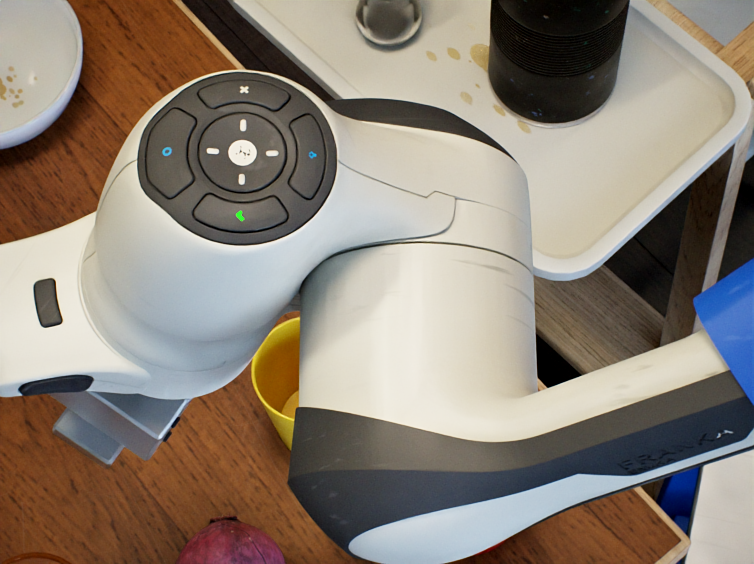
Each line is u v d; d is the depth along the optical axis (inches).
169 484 44.80
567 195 48.53
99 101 50.06
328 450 24.31
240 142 23.38
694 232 57.49
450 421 23.90
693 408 22.19
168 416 29.90
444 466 23.62
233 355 27.31
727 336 21.92
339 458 24.12
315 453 24.51
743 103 49.09
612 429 22.74
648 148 49.10
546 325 64.52
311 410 24.93
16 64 50.30
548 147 49.24
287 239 23.13
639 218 47.59
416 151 25.11
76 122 49.78
